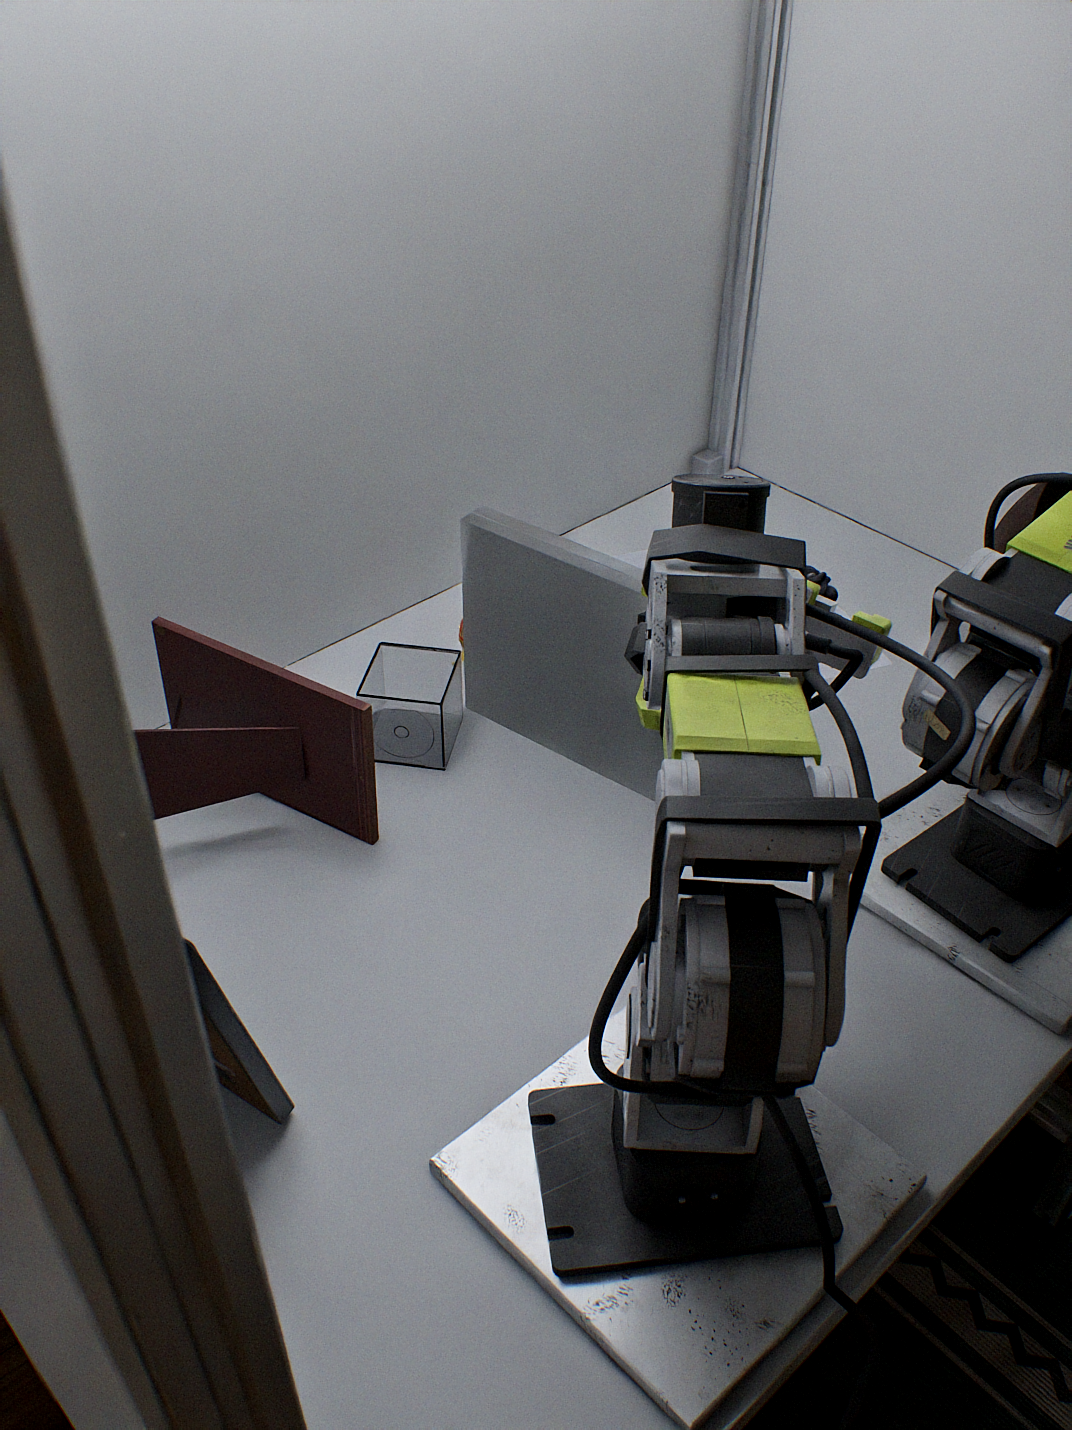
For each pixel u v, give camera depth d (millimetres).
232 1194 245
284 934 981
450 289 1169
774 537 702
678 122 1269
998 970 942
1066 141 1120
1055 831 942
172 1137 225
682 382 1474
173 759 1001
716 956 518
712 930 526
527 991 941
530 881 1028
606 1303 742
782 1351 734
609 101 1192
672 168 1294
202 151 939
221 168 956
